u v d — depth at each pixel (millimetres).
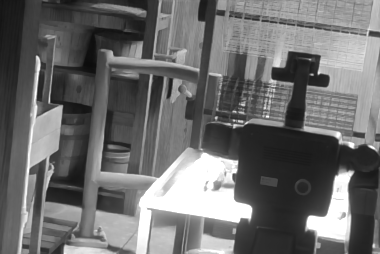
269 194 3102
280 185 3093
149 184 5774
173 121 6895
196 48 6789
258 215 3136
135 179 5784
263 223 3135
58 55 6499
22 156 2621
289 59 3164
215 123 3196
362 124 6634
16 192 2617
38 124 4205
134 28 6839
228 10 4557
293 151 3075
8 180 2538
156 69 5655
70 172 6655
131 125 6902
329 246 6134
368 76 6579
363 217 3056
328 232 3691
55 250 5179
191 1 6745
